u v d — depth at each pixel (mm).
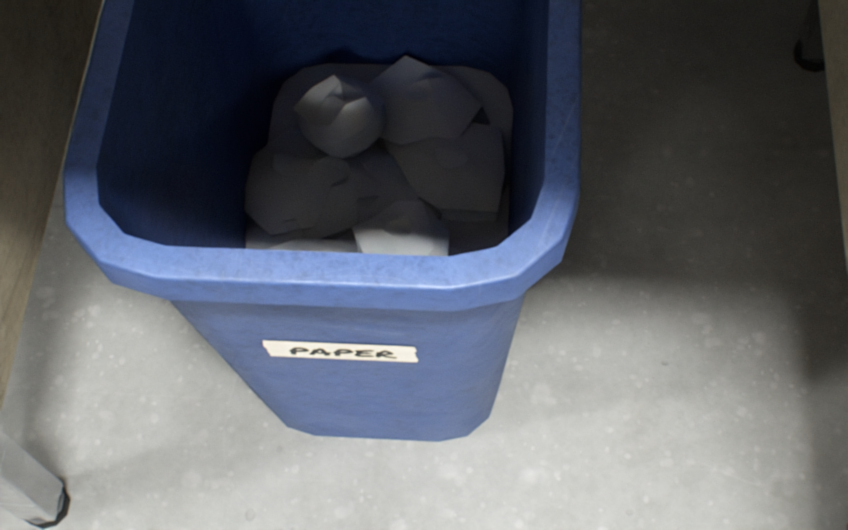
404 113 715
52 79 687
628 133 840
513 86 739
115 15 527
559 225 467
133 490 735
